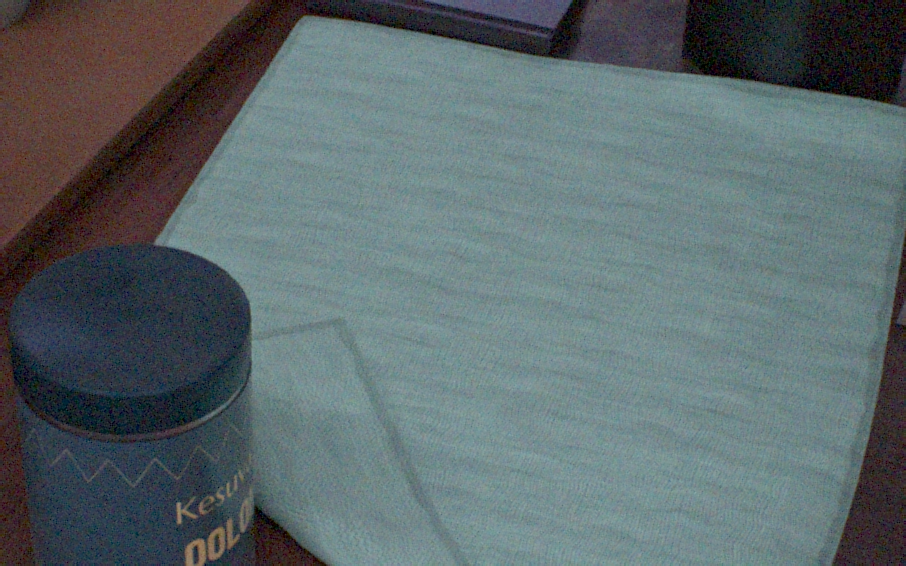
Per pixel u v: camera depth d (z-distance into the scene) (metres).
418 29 1.027
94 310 0.675
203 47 0.974
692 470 0.790
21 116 0.957
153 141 0.952
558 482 0.782
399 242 0.892
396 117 0.966
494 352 0.839
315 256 0.883
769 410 0.819
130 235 0.897
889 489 1.883
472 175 0.933
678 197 0.926
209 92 0.985
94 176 0.916
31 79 0.981
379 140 0.951
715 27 0.992
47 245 0.889
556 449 0.796
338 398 0.807
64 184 0.886
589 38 1.034
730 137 0.965
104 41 1.009
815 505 0.781
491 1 1.025
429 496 0.768
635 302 0.868
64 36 1.011
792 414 0.818
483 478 0.782
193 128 0.962
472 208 0.914
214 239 0.889
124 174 0.932
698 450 0.799
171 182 0.928
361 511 0.752
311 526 0.743
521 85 0.991
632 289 0.874
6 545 0.752
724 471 0.791
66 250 0.887
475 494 0.776
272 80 0.988
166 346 0.663
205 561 0.698
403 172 0.932
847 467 0.800
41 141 0.942
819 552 0.766
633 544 0.759
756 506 0.777
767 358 0.843
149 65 0.994
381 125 0.960
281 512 0.750
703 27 1.001
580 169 0.940
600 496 0.777
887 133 0.960
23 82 0.979
